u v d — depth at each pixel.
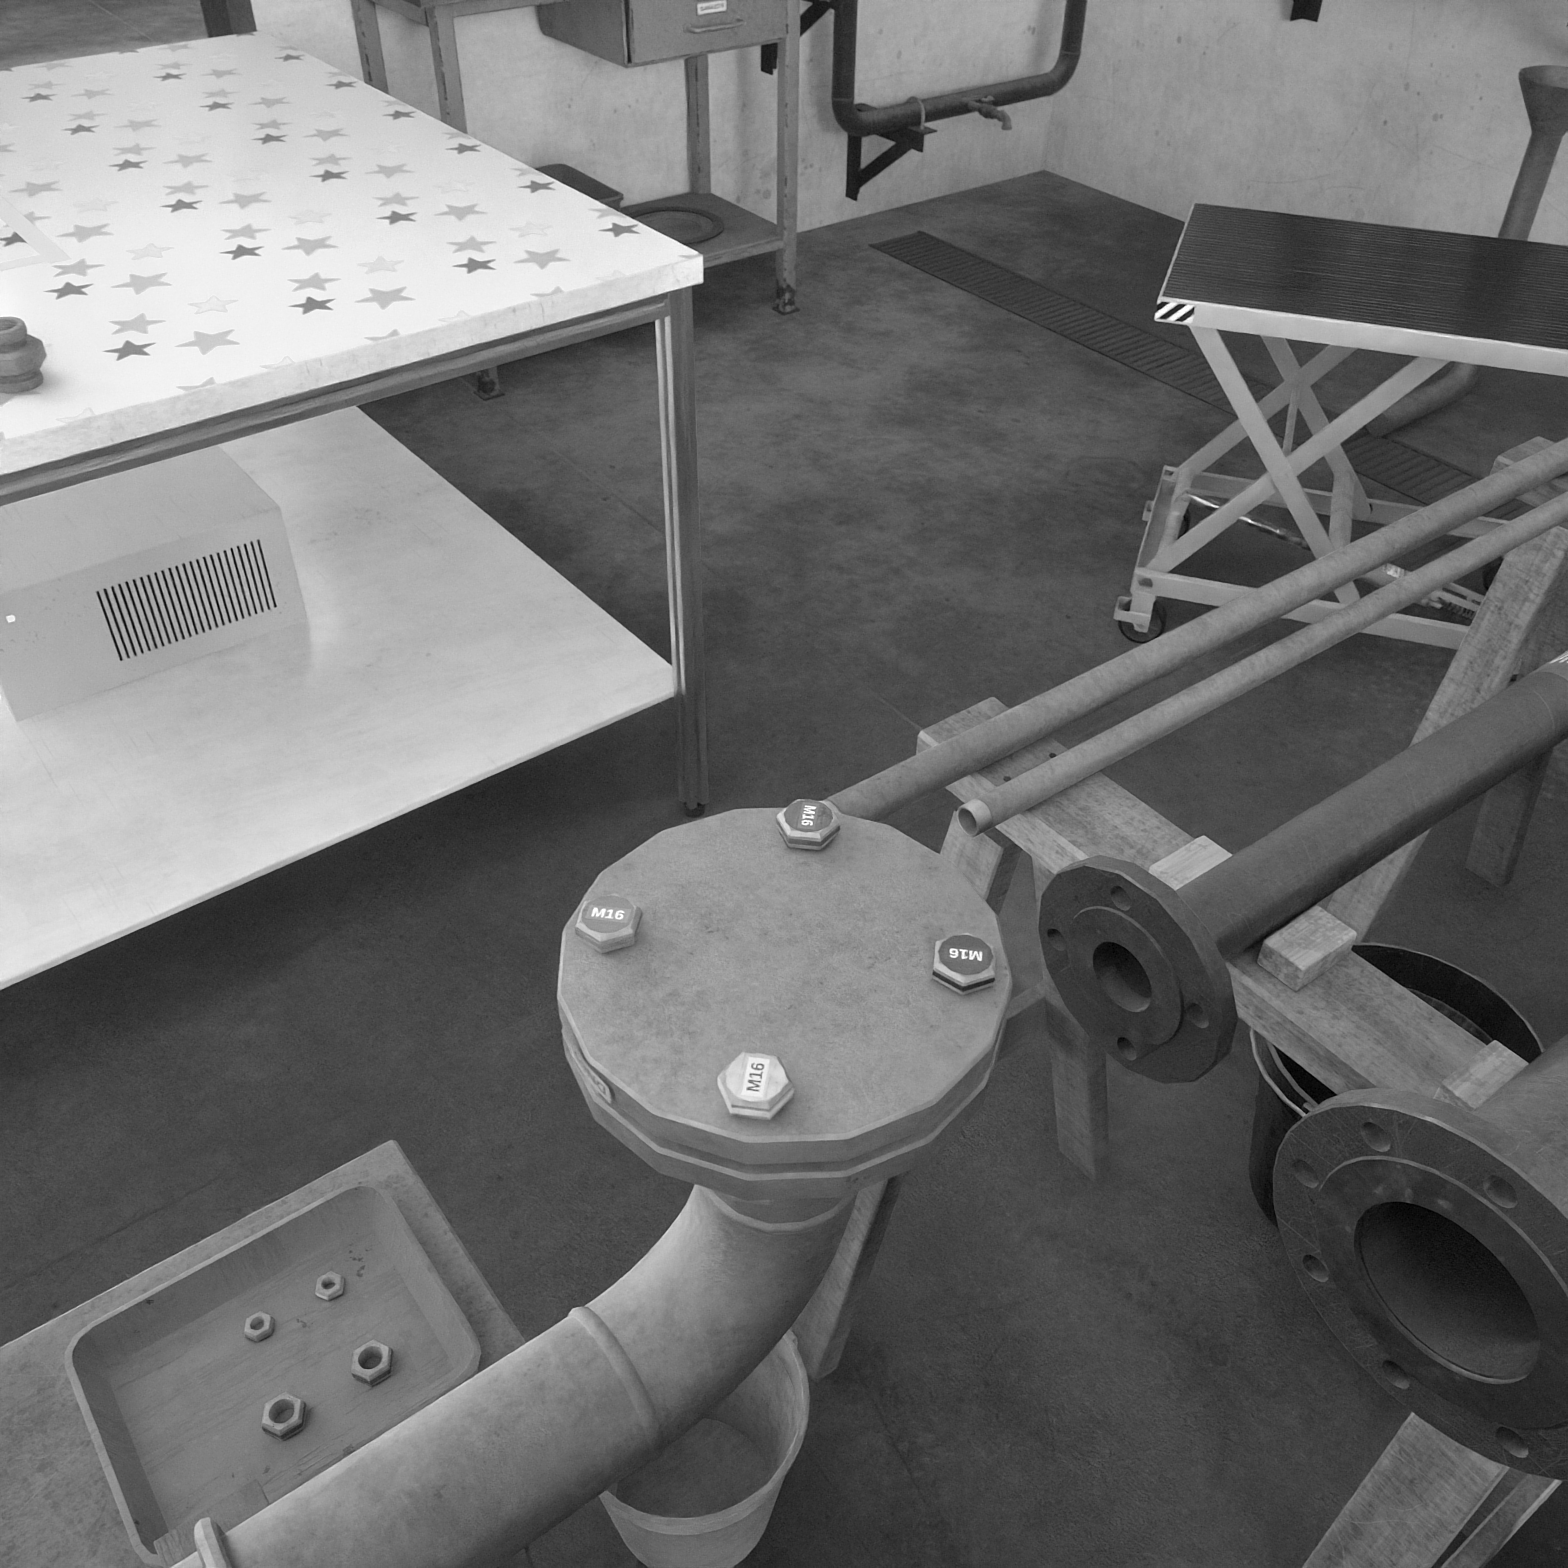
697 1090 0.529
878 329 3.641
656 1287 0.681
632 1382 0.657
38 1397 0.929
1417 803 1.072
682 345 1.733
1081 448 3.156
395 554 2.356
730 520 2.903
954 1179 1.717
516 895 2.077
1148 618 2.531
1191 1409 1.505
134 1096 1.799
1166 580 2.478
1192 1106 1.803
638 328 3.631
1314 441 2.274
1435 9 3.455
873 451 3.136
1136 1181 1.718
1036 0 4.245
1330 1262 0.824
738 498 2.972
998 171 4.512
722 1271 0.666
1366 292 2.185
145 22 5.997
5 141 1.963
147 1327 0.952
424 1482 0.619
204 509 2.073
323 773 1.927
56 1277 1.608
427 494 2.509
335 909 2.052
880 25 3.965
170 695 2.057
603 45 3.145
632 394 3.341
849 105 3.706
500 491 2.985
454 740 1.984
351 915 2.044
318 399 1.482
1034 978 1.964
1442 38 3.468
